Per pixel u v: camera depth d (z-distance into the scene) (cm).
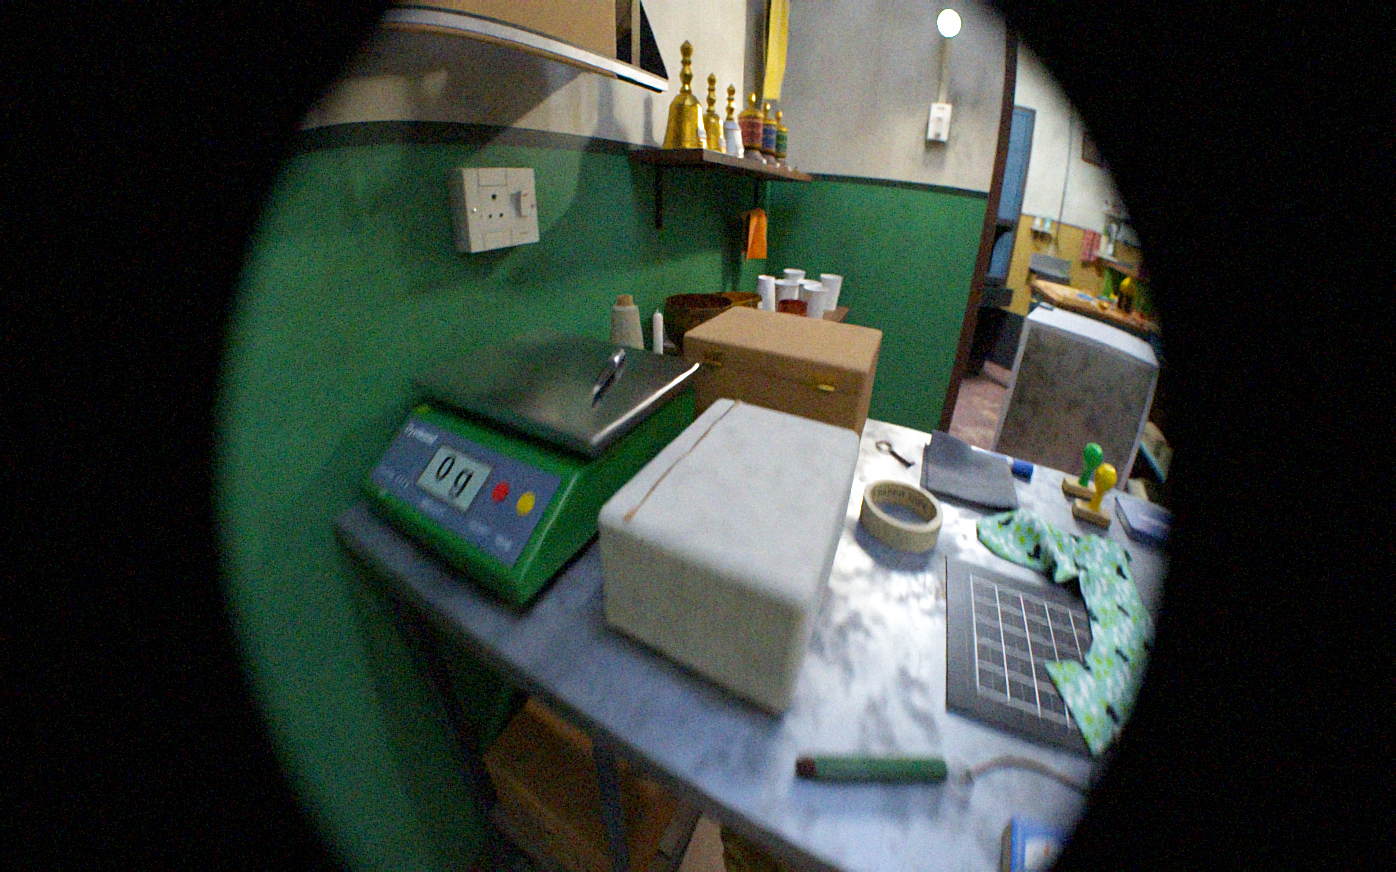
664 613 32.2
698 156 75.5
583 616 37.3
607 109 73.7
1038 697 30.5
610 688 31.9
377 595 53.6
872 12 121.3
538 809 64.3
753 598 27.5
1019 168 376.8
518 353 56.8
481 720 76.0
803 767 26.6
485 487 40.6
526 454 41.7
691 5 88.2
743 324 63.5
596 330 84.6
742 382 56.6
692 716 30.4
